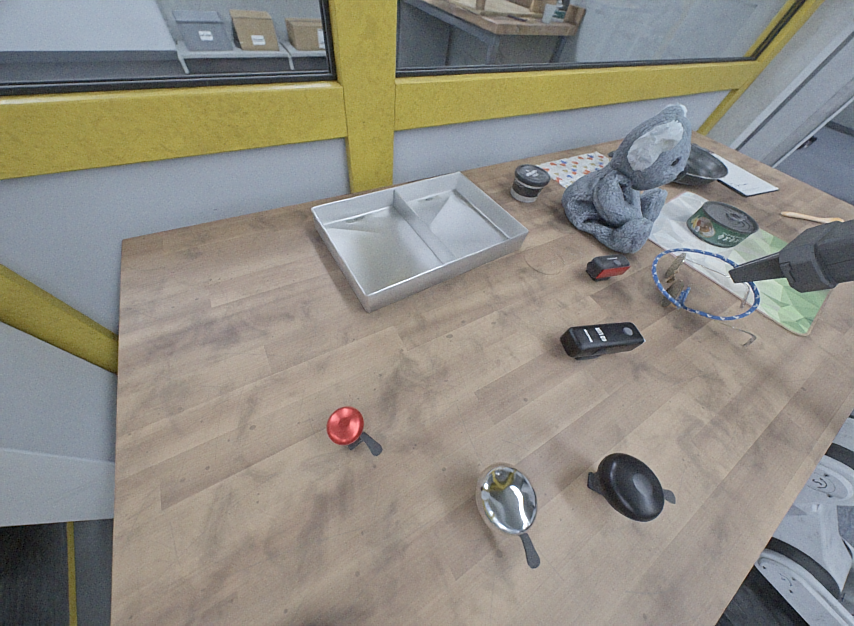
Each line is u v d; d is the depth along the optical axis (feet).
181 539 0.743
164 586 0.691
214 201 1.697
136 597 0.676
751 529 0.903
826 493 1.811
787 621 2.351
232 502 0.799
